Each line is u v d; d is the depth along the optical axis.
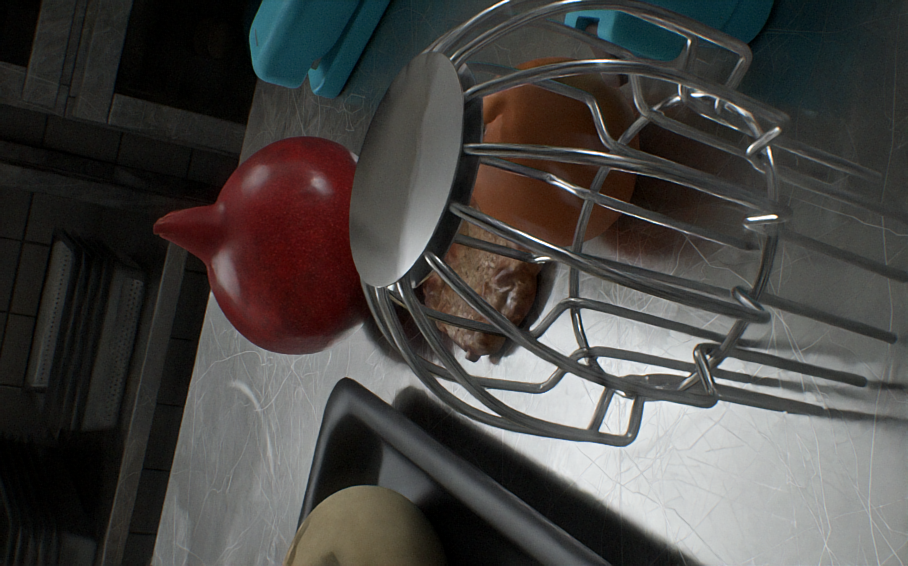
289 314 0.461
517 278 0.393
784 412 0.287
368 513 0.404
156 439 2.555
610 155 0.202
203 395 0.708
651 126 0.354
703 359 0.234
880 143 0.273
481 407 0.416
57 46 1.699
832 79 0.290
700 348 0.236
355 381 0.470
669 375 0.251
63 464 2.269
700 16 0.306
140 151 2.411
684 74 0.212
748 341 0.302
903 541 0.250
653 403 0.332
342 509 0.411
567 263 0.203
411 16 0.526
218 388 0.685
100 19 1.719
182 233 0.469
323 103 0.608
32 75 1.692
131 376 1.943
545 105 0.334
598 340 0.360
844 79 0.287
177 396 2.556
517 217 0.344
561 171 0.330
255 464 0.609
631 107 0.365
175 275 1.879
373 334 0.506
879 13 0.280
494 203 0.347
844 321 0.249
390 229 0.228
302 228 0.452
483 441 0.411
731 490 0.299
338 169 0.468
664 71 0.211
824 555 0.268
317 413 0.547
